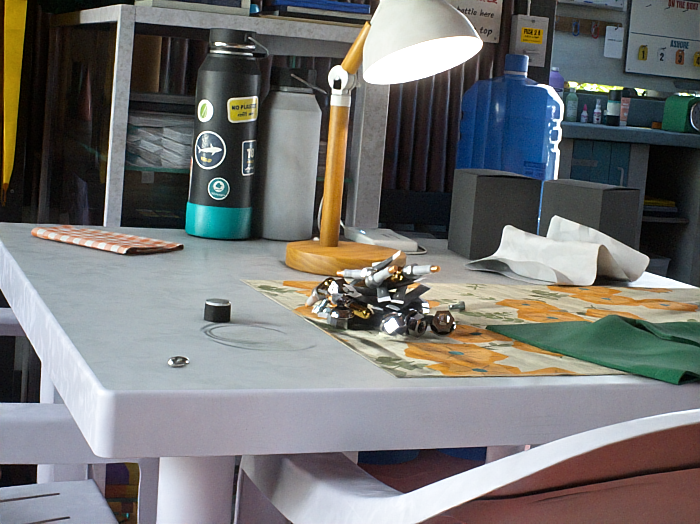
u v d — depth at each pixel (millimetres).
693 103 6019
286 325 1229
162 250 1629
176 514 1041
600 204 1749
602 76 6328
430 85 3466
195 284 1409
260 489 1109
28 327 1288
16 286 1391
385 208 3457
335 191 1622
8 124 2193
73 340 1077
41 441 1123
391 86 3431
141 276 1427
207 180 1772
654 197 6244
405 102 3460
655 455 828
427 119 3477
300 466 1062
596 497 843
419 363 1111
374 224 2044
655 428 790
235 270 1531
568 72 6255
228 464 1052
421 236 3355
